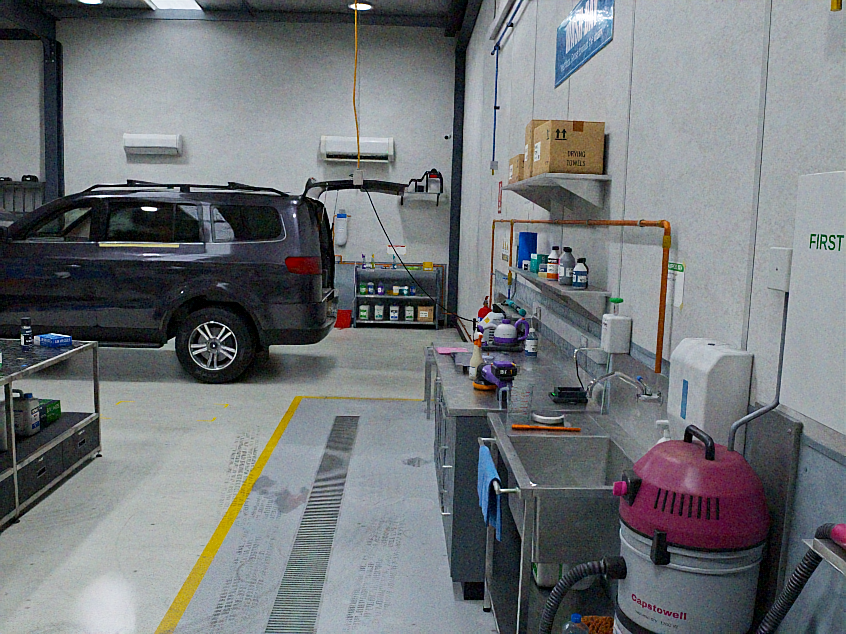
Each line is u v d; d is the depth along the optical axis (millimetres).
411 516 4366
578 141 3363
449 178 12023
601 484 2909
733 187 2084
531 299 5288
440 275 12218
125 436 5729
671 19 2596
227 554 3789
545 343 4684
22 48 11559
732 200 2090
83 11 11355
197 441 5671
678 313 2486
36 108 11686
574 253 4018
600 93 3545
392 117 11873
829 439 1578
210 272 7418
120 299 7427
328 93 11795
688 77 2433
